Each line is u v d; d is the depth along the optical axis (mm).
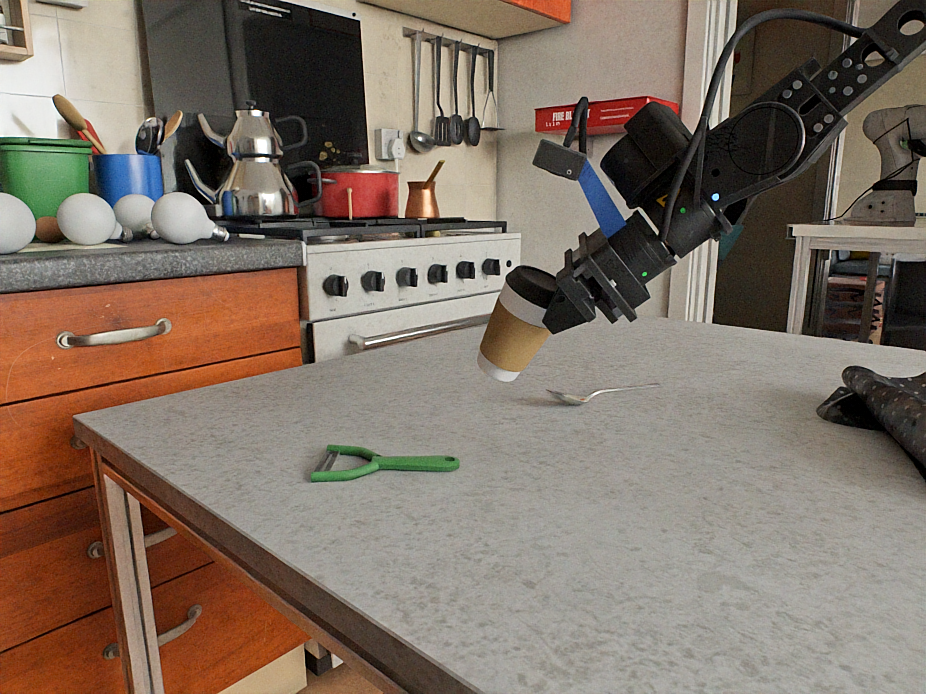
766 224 3306
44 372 821
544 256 2230
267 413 706
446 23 1993
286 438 631
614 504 491
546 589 384
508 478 539
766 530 451
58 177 1132
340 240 1269
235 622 1092
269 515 476
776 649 330
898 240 1734
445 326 1246
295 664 1281
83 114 1309
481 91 2189
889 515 471
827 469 553
